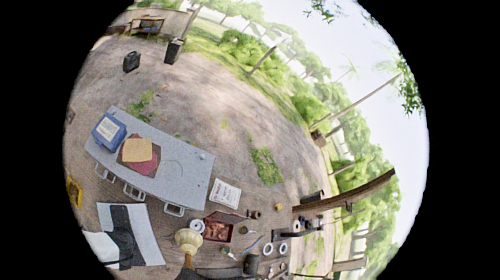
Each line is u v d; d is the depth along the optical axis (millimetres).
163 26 1435
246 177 1568
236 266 289
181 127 1287
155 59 1366
